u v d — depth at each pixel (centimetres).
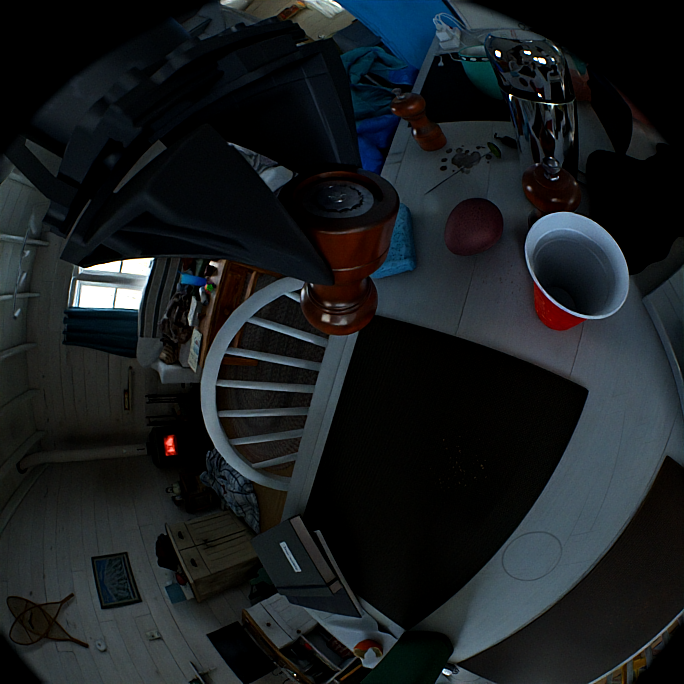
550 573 14.5
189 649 89.4
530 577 16.1
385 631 28.9
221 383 36.9
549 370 17.3
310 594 31.7
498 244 19.3
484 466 21.8
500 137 14.0
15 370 95.3
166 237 6.0
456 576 22.4
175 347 230.2
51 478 144.3
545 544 15.9
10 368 85.5
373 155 29.8
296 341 156.9
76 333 164.5
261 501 198.1
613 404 12.3
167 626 99.9
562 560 13.9
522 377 19.2
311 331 146.8
